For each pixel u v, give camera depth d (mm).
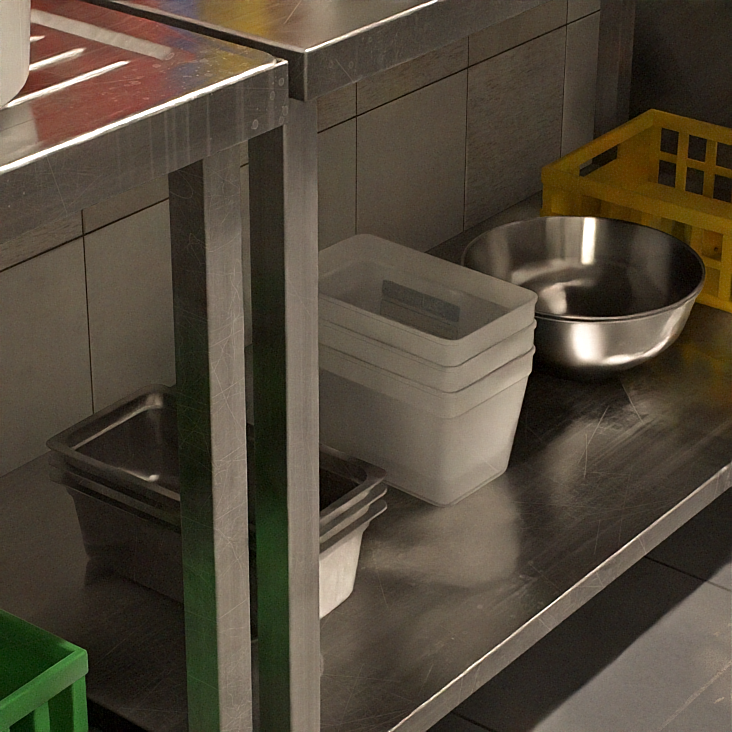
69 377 2463
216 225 1535
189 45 1519
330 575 2074
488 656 2049
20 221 1323
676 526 2315
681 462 2390
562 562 2199
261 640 1787
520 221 2688
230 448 1622
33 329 2392
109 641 2064
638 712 2307
